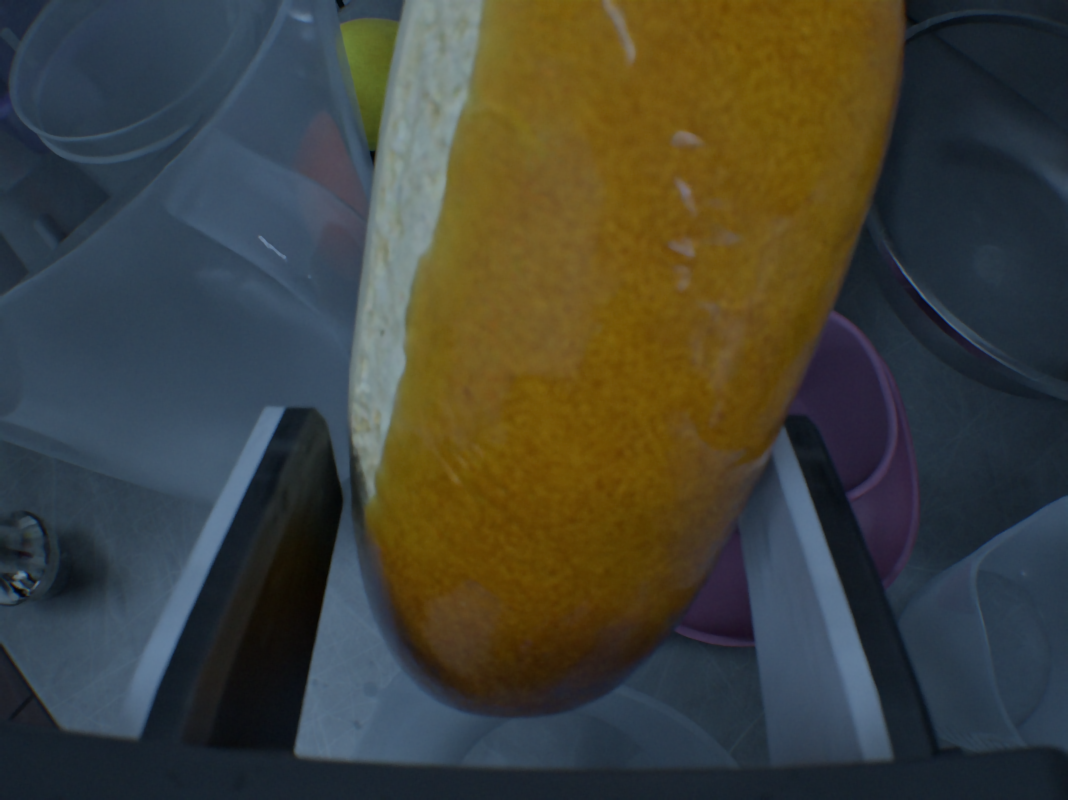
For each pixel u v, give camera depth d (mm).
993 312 382
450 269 85
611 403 81
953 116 421
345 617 350
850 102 74
